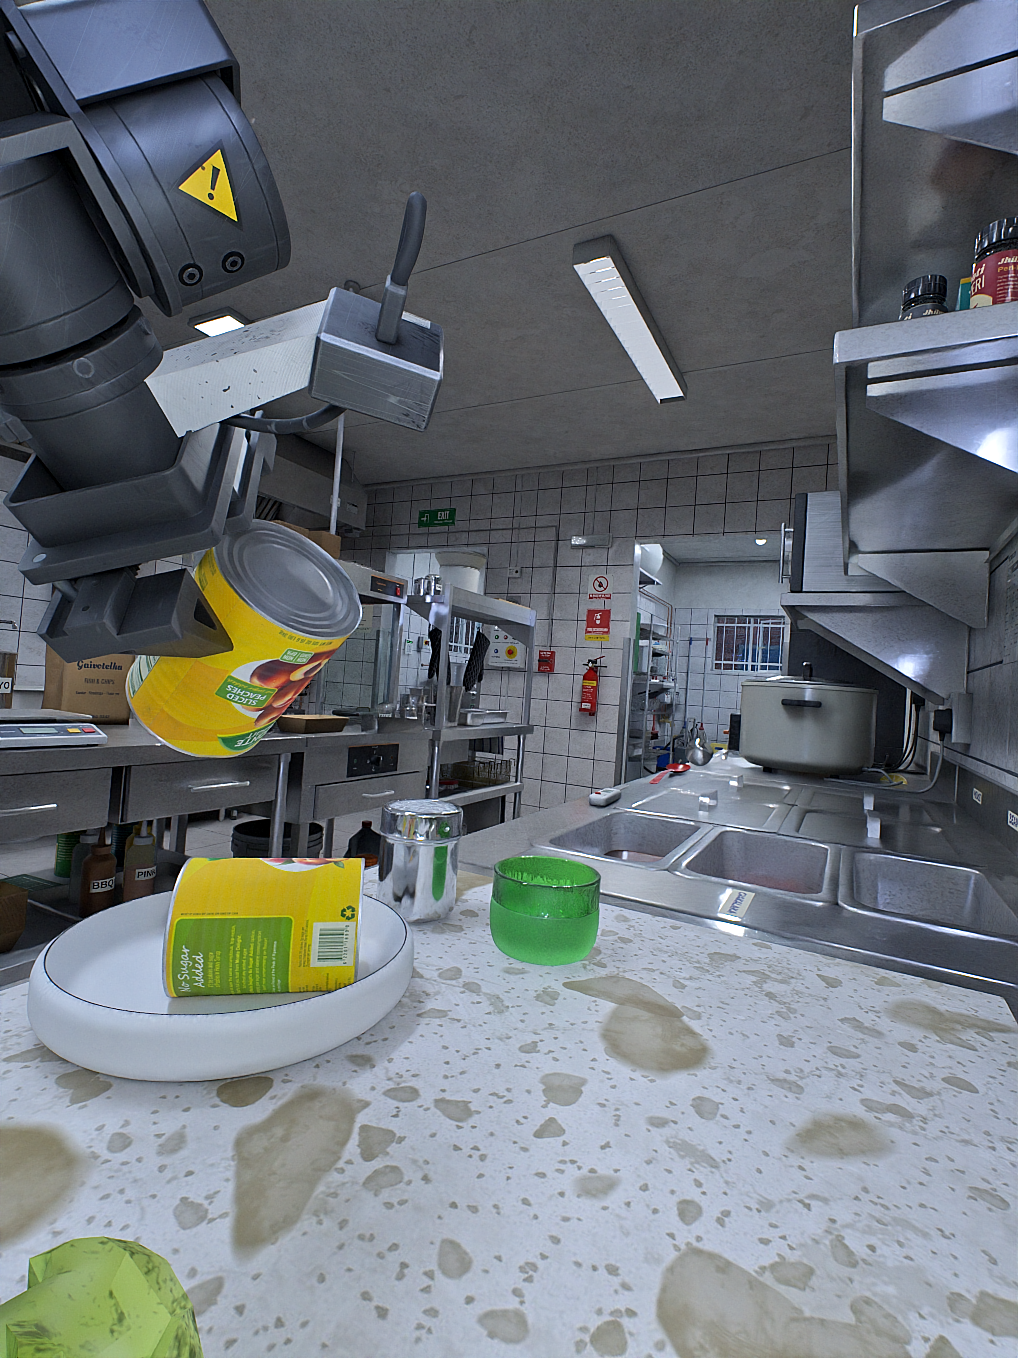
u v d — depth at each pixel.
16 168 0.175
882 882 0.895
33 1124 0.271
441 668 2.634
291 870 0.378
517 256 2.555
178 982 0.345
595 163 2.077
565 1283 0.216
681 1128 0.298
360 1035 0.355
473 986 0.422
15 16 0.180
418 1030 0.365
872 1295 0.220
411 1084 0.316
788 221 2.267
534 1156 0.273
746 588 7.771
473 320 3.029
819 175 2.061
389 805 0.545
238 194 0.205
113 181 0.187
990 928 0.745
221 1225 0.229
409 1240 0.228
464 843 0.803
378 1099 0.303
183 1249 0.218
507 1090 0.317
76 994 0.357
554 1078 0.329
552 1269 0.221
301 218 2.428
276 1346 0.189
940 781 1.761
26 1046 0.324
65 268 0.192
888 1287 0.223
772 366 3.248
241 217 0.209
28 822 1.315
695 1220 0.246
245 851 2.091
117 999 0.358
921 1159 0.289
